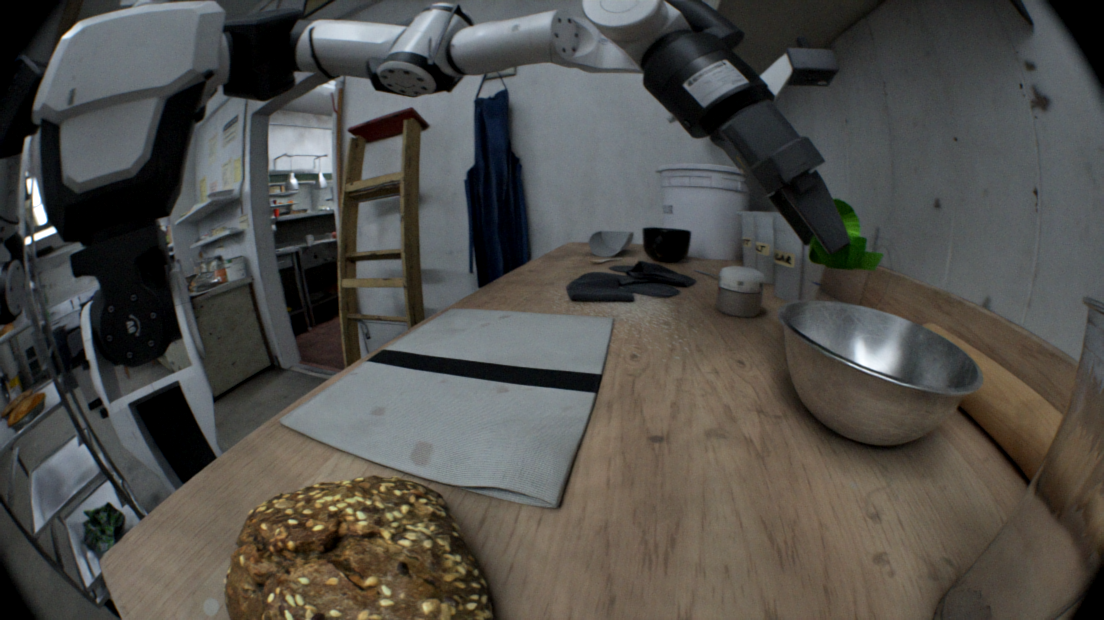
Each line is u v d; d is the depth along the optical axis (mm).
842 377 134
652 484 152
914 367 167
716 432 186
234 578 54
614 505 140
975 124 100
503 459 161
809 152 157
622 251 963
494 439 184
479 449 176
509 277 631
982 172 118
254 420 1406
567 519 134
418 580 75
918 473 106
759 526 114
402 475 157
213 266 1677
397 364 280
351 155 1173
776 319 380
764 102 168
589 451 180
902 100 208
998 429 84
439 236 1368
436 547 90
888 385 109
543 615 86
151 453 170
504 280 607
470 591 81
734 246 842
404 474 158
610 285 523
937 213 215
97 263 117
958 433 118
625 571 104
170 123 143
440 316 406
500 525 130
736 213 800
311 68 270
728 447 171
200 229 1867
